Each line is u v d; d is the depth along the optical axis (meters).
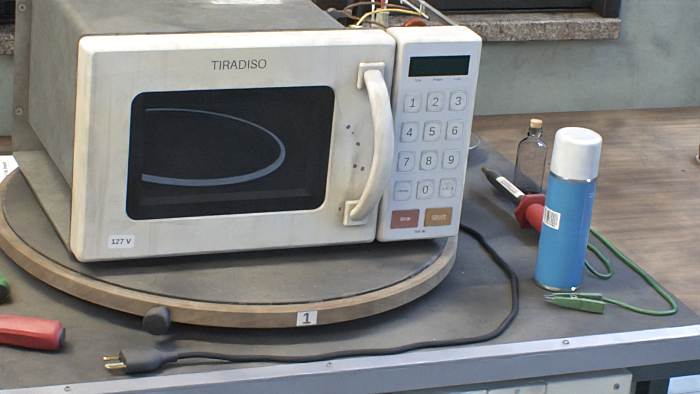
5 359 1.909
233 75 1.980
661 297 2.218
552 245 2.185
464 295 2.170
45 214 2.156
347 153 2.068
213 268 2.061
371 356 1.999
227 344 1.992
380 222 2.120
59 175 2.230
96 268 2.030
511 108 2.816
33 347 1.929
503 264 2.252
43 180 2.211
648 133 2.794
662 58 2.885
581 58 2.829
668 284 2.267
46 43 2.158
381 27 2.071
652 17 2.849
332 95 2.038
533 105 2.828
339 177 2.076
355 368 1.968
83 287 2.008
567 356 2.067
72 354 1.935
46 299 2.052
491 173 2.462
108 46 1.917
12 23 2.495
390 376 1.987
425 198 2.126
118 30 2.008
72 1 2.095
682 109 2.919
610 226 2.427
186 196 2.038
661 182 2.600
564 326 2.116
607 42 2.835
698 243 2.401
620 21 2.806
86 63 1.916
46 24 2.153
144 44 1.933
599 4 2.813
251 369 1.942
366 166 2.083
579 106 2.860
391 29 2.069
